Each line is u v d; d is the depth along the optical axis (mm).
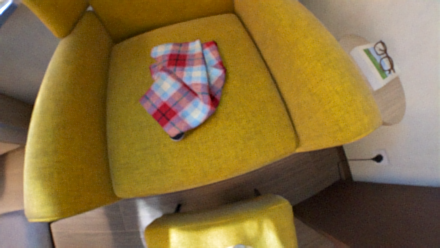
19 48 414
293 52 293
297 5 292
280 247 316
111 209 654
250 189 714
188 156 327
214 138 341
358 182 544
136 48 434
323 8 579
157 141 336
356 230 281
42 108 197
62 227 570
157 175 314
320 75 242
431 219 141
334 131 229
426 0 164
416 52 244
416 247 121
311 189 699
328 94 233
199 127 349
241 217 363
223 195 705
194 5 468
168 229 348
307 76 272
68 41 282
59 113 218
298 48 277
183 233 338
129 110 362
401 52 295
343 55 228
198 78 343
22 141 432
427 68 223
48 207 141
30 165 152
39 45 481
